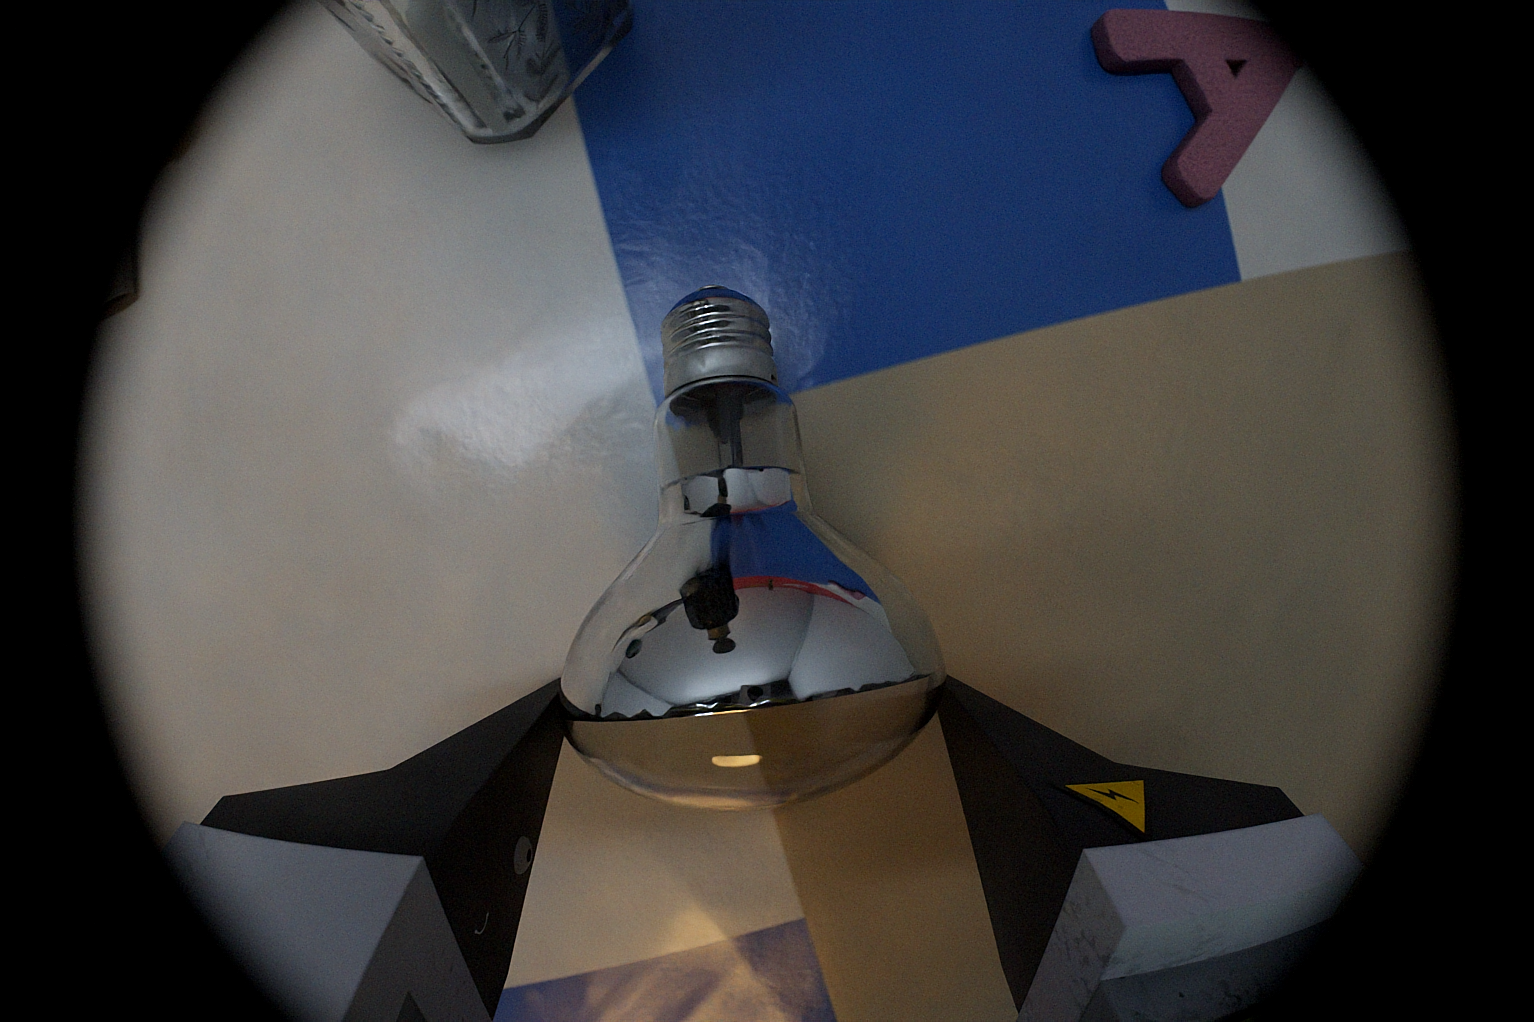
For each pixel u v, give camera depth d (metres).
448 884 0.073
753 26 0.147
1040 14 0.152
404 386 0.151
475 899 0.080
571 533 0.159
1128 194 0.160
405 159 0.144
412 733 0.162
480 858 0.082
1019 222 0.159
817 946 0.182
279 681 0.157
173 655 0.153
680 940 0.178
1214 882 0.063
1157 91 0.157
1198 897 0.062
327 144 0.141
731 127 0.150
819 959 0.183
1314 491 0.177
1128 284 0.164
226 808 0.073
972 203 0.157
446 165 0.145
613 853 0.172
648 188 0.150
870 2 0.148
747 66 0.148
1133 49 0.147
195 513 0.149
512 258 0.149
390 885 0.063
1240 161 0.162
